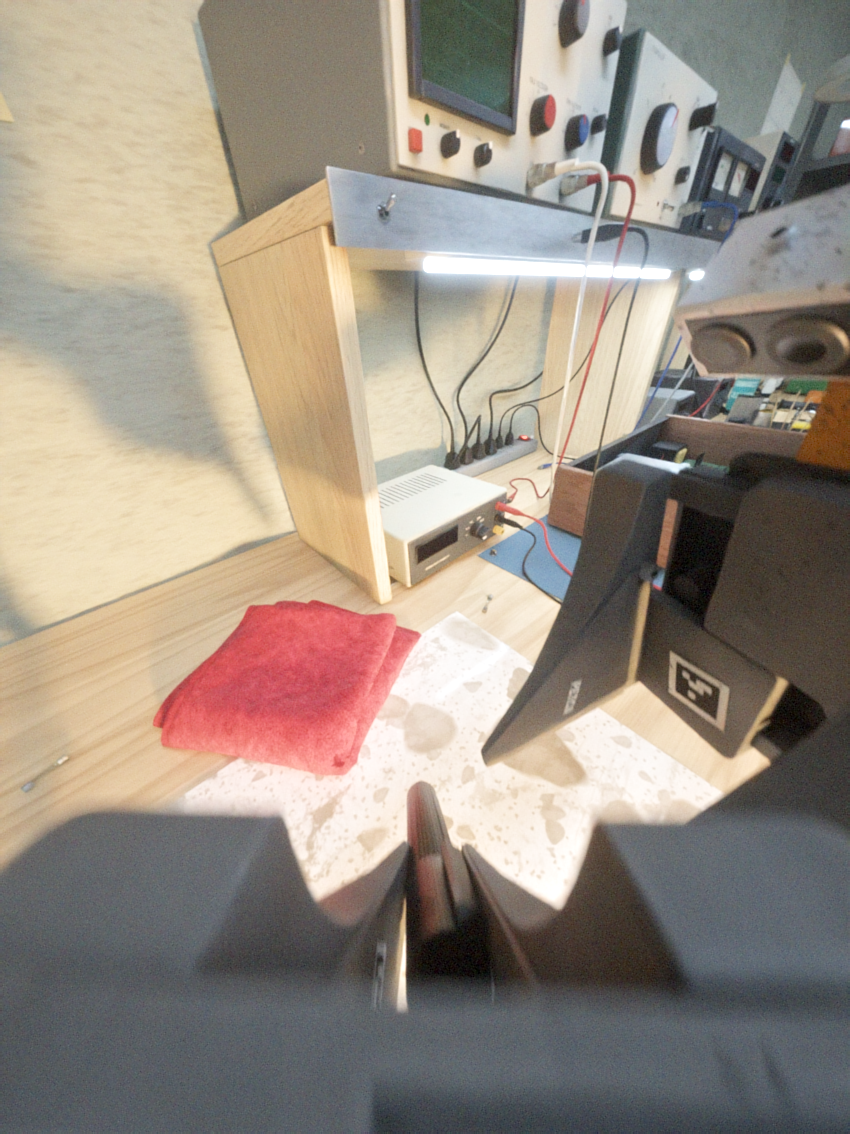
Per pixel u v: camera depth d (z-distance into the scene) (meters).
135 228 0.359
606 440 0.787
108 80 0.310
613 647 0.131
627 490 0.102
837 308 0.063
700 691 0.123
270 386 0.413
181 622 0.444
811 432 0.081
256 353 0.402
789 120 1.164
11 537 0.399
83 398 0.388
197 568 0.550
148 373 0.414
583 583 0.122
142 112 0.330
